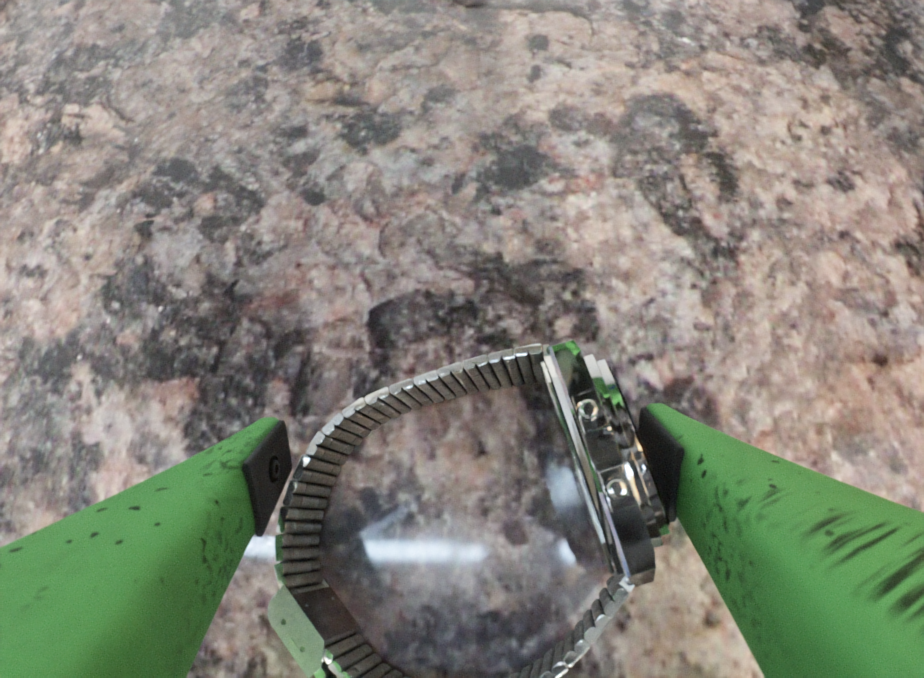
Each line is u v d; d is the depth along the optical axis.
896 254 0.117
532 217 0.127
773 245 0.120
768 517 0.062
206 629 0.066
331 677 0.082
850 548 0.053
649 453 0.095
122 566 0.055
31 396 0.119
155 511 0.065
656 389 0.110
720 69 0.140
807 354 0.111
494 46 0.148
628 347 0.114
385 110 0.142
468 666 0.094
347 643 0.089
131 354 0.121
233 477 0.078
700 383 0.110
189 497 0.070
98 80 0.157
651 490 0.078
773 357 0.111
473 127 0.138
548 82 0.142
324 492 0.103
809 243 0.120
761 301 0.116
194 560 0.064
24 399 0.119
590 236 0.124
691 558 0.098
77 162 0.145
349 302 0.122
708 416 0.108
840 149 0.129
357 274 0.125
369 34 0.153
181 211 0.135
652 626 0.095
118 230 0.135
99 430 0.115
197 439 0.113
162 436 0.114
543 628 0.096
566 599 0.097
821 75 0.138
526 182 0.131
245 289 0.125
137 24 0.165
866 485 0.100
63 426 0.116
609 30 0.148
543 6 0.153
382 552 0.102
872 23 0.145
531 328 0.117
